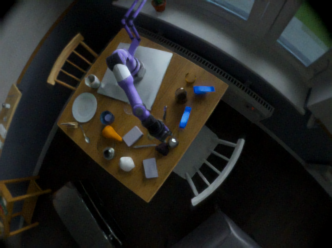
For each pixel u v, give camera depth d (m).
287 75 0.814
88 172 1.824
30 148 1.618
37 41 1.006
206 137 1.236
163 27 1.089
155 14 0.954
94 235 1.408
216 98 0.965
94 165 1.819
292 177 1.505
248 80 1.030
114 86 1.038
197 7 0.880
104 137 1.040
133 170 1.001
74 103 1.072
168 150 0.965
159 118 1.002
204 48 1.046
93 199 1.655
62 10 1.007
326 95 0.552
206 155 1.227
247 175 1.593
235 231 1.154
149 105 0.998
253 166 1.590
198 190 1.652
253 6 0.604
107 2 1.084
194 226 1.625
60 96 1.686
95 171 1.813
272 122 1.312
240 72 1.021
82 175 1.833
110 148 1.000
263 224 1.511
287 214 1.469
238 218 1.565
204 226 1.227
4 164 1.276
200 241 1.048
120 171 1.011
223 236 0.910
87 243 1.413
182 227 1.641
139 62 0.979
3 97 0.975
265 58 0.840
